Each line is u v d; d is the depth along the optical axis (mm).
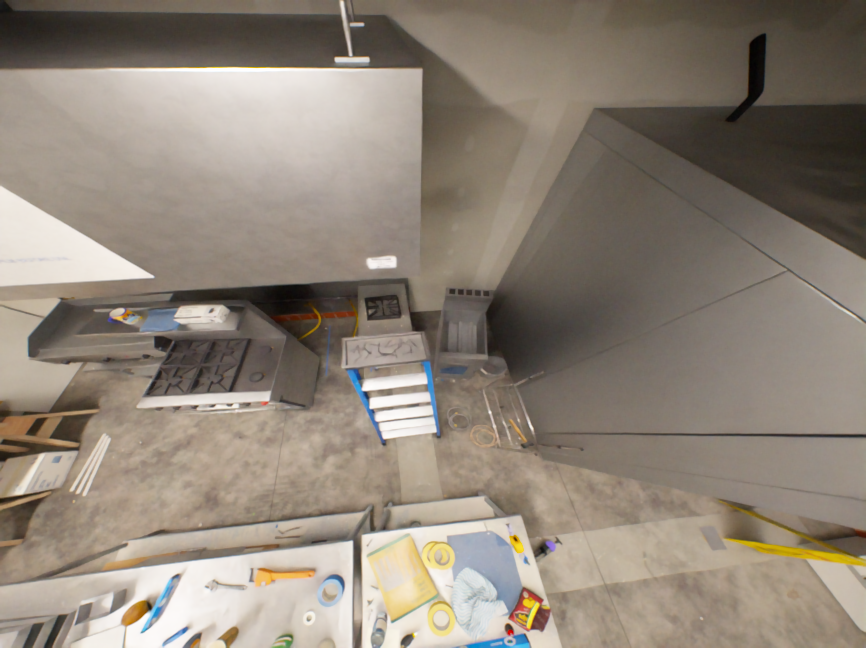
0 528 1953
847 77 1267
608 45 1073
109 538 1928
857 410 623
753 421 818
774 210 714
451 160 1469
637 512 2066
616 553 1916
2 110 407
